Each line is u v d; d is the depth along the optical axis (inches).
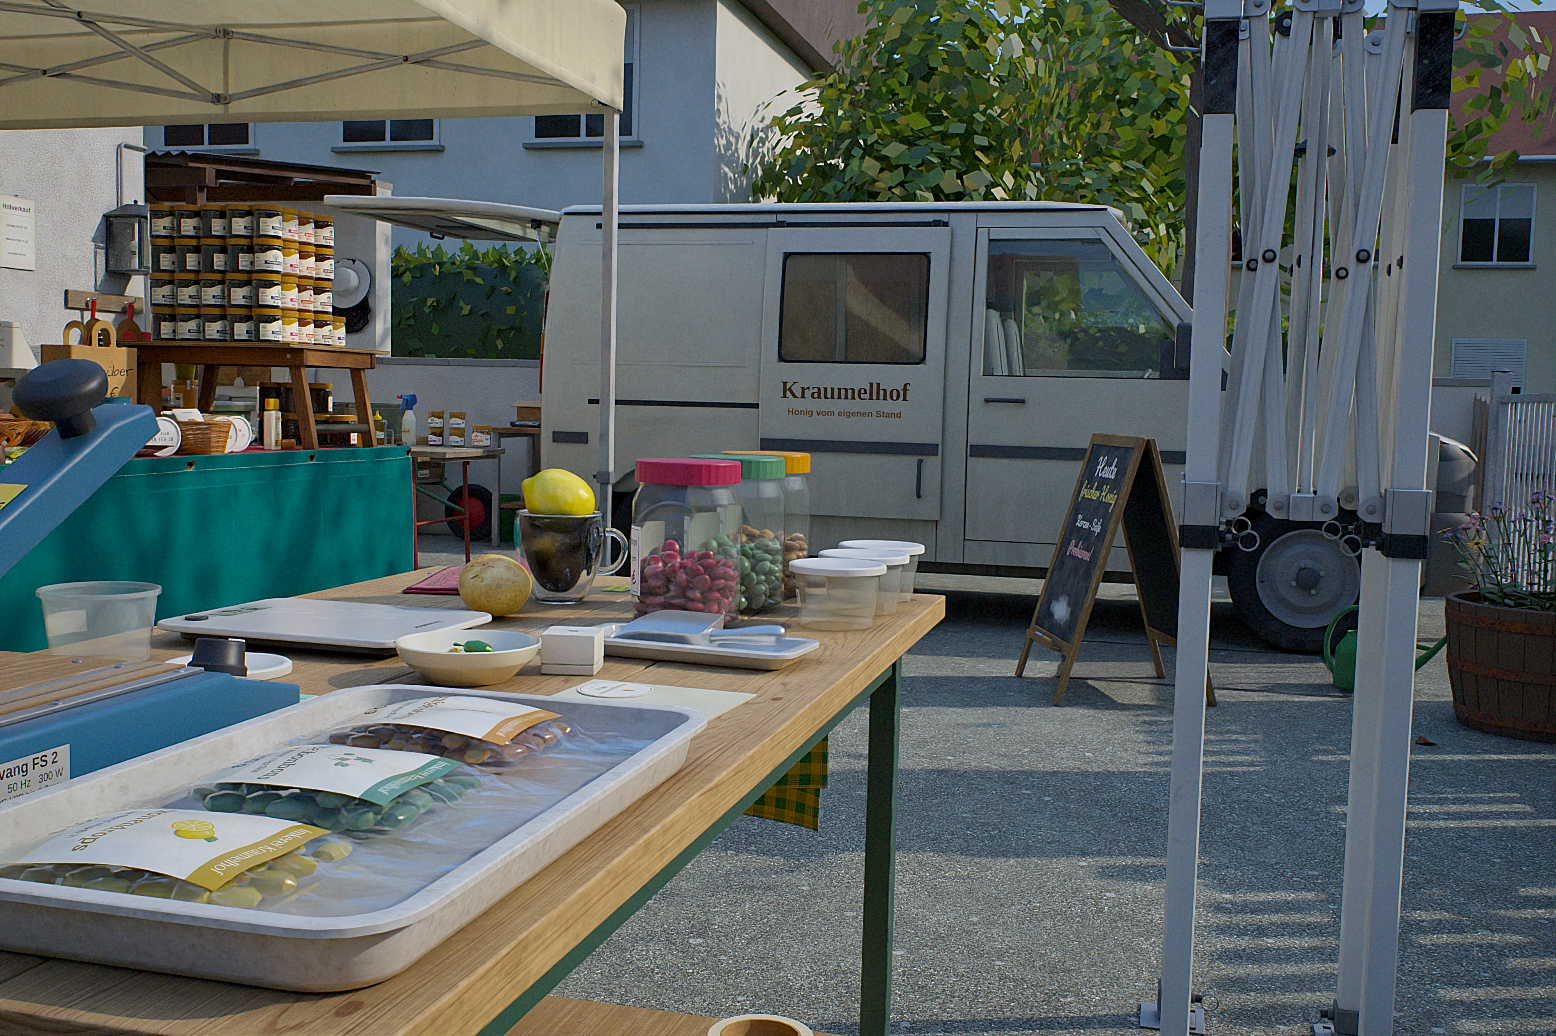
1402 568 80.10
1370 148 79.23
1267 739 179.04
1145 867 128.02
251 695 33.08
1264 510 87.39
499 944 22.15
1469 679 186.58
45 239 265.96
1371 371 80.56
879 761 61.48
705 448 264.69
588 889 25.07
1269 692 208.94
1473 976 104.95
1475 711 186.59
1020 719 186.92
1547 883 126.32
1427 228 78.58
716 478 51.44
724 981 100.74
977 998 98.93
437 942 21.62
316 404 184.99
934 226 252.71
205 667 33.82
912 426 253.01
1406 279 79.10
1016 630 260.42
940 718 186.33
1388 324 87.04
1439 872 128.63
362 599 57.92
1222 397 241.57
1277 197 80.62
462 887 21.29
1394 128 88.32
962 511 254.35
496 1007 21.75
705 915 113.46
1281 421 81.92
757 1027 60.27
